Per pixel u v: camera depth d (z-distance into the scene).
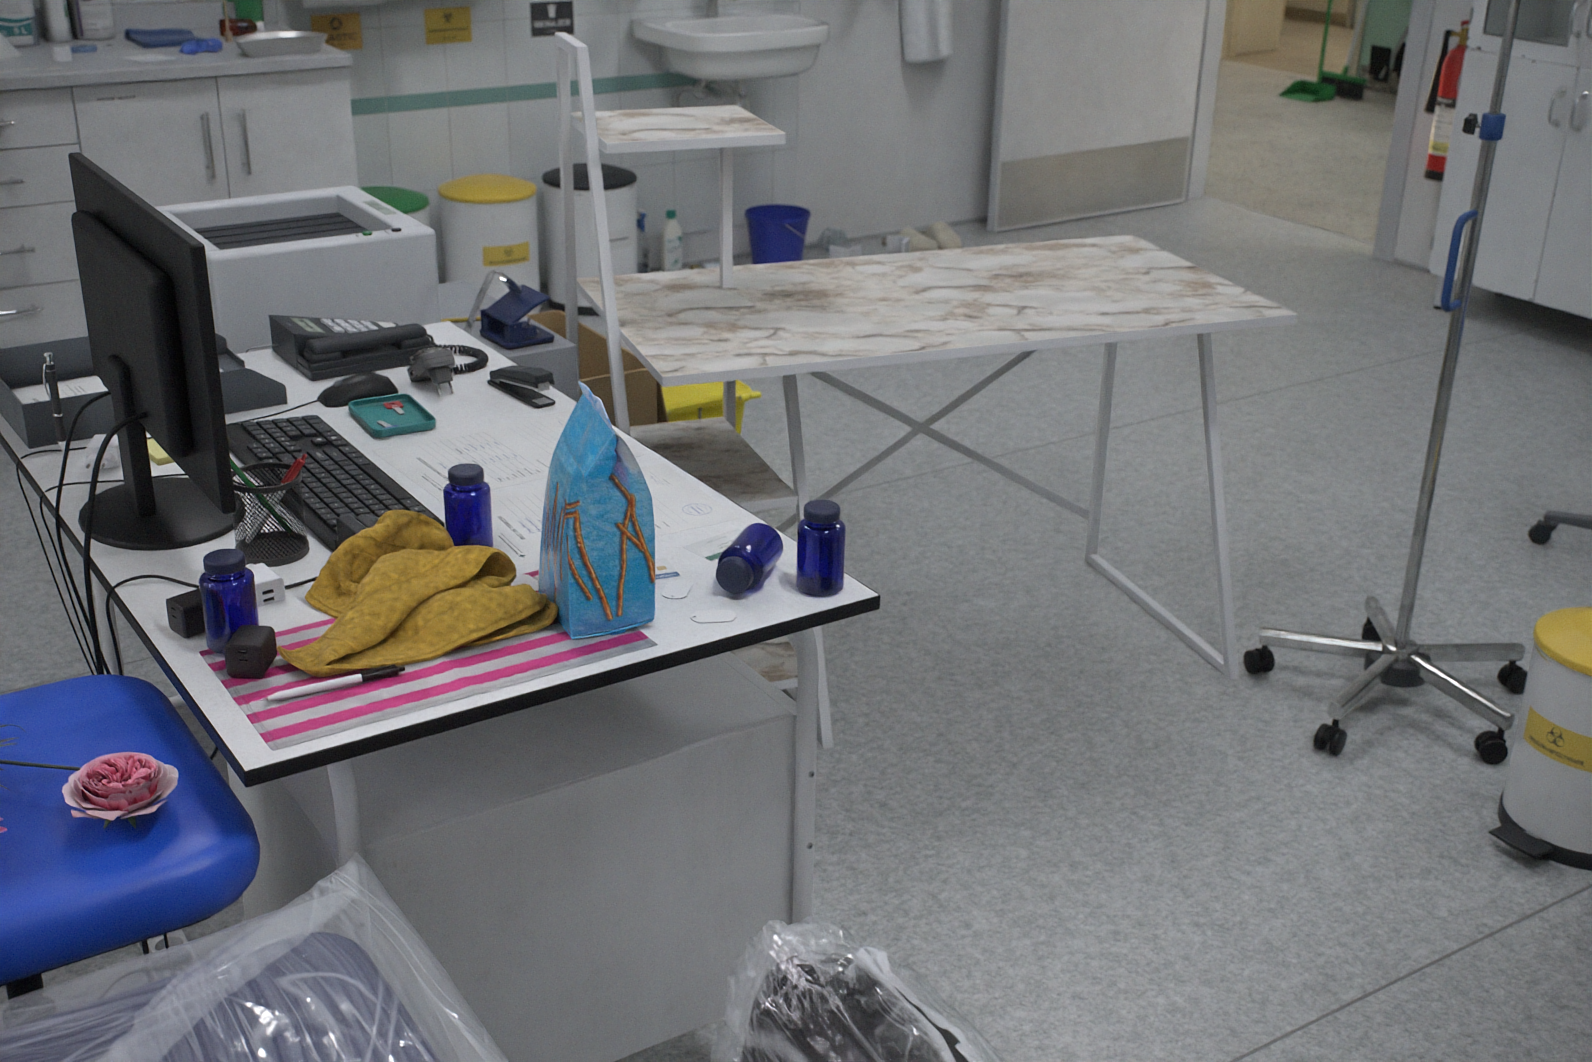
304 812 1.937
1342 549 4.177
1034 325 3.202
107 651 2.717
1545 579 4.048
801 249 6.215
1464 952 2.789
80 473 2.307
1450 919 2.867
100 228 2.095
